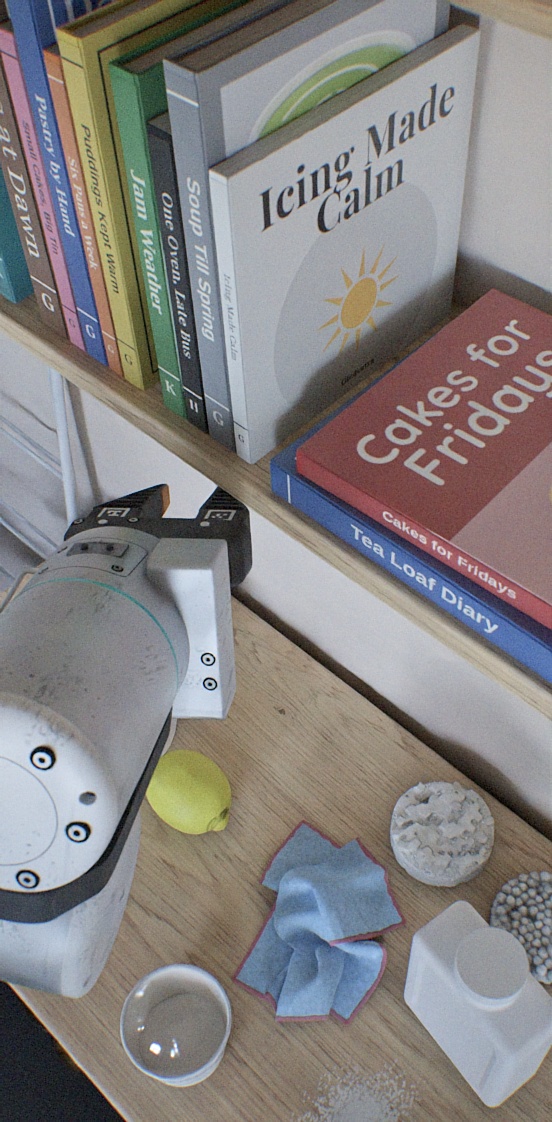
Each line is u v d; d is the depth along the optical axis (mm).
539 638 526
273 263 554
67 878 452
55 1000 988
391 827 1052
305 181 537
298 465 597
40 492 1613
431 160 609
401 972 992
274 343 593
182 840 1082
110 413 1258
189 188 520
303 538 620
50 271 680
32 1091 1775
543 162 617
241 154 508
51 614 490
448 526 550
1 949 491
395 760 1129
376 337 670
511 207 653
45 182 617
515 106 608
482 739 1083
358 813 1093
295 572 1160
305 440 618
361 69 545
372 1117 916
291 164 523
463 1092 927
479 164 651
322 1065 944
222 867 1062
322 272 590
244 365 583
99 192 582
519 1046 800
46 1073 1791
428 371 625
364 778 1117
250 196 513
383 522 572
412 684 1120
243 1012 975
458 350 635
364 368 680
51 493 1579
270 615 1275
